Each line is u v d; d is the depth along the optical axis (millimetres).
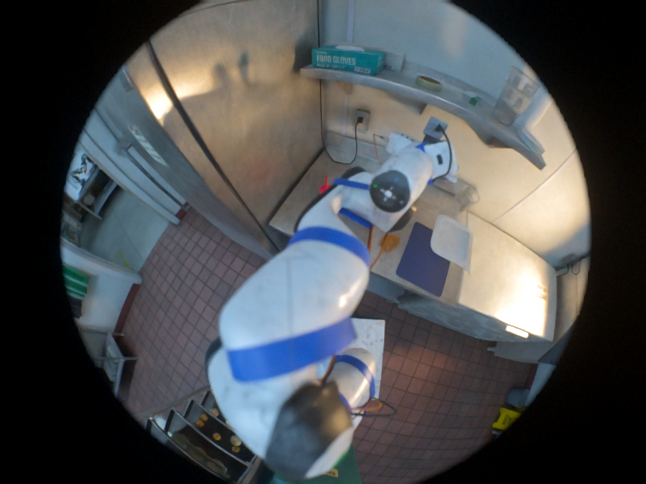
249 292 133
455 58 366
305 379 125
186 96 251
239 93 372
